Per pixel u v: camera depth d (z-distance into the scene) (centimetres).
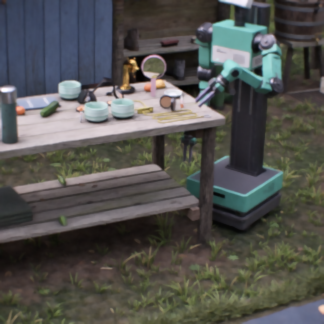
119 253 429.5
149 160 548.0
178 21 689.2
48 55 572.8
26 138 376.8
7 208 400.5
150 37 683.1
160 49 646.5
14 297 384.2
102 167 535.4
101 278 405.2
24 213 401.4
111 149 564.7
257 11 432.1
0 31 550.5
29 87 575.5
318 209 483.1
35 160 544.1
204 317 309.1
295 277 409.2
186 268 416.4
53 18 564.1
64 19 568.0
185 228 457.6
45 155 552.4
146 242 441.6
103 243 438.4
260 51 428.6
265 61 414.1
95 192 437.5
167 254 429.7
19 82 570.7
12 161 541.8
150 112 413.7
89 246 435.6
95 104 403.3
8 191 419.0
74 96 426.9
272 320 308.8
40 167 533.5
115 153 558.1
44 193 434.8
